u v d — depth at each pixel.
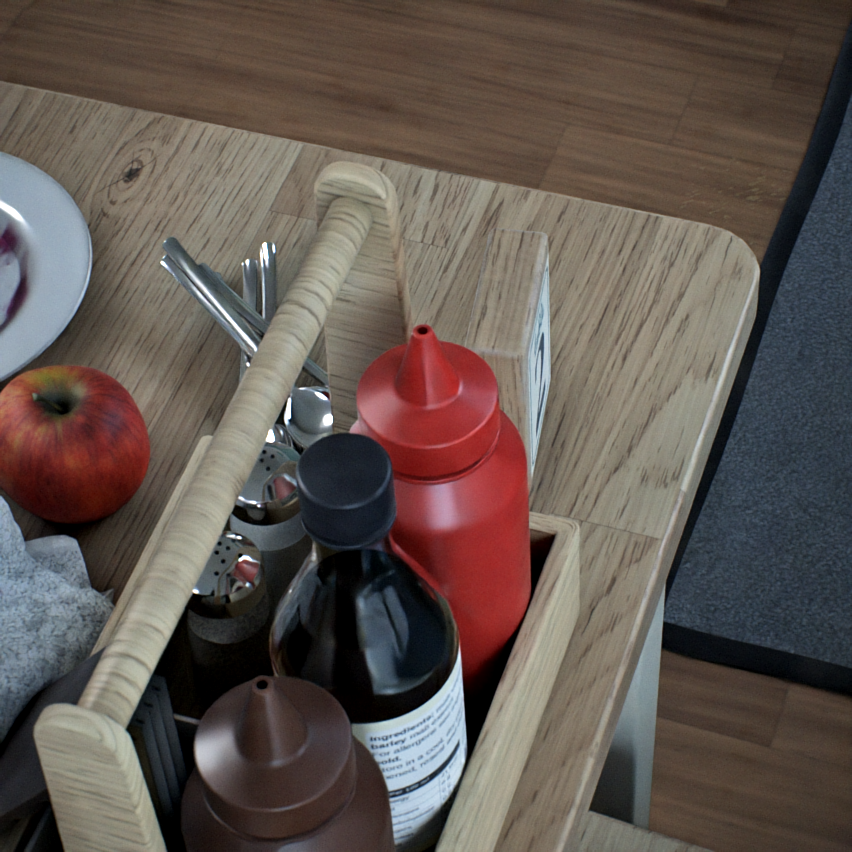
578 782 0.944
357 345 0.900
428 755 0.847
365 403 0.842
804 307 2.090
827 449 1.988
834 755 1.807
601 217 1.141
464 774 0.881
